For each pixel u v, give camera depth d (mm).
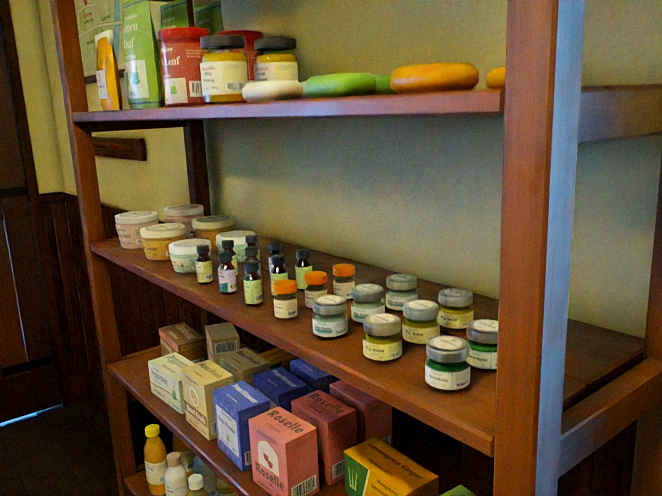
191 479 1225
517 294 454
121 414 1460
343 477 946
